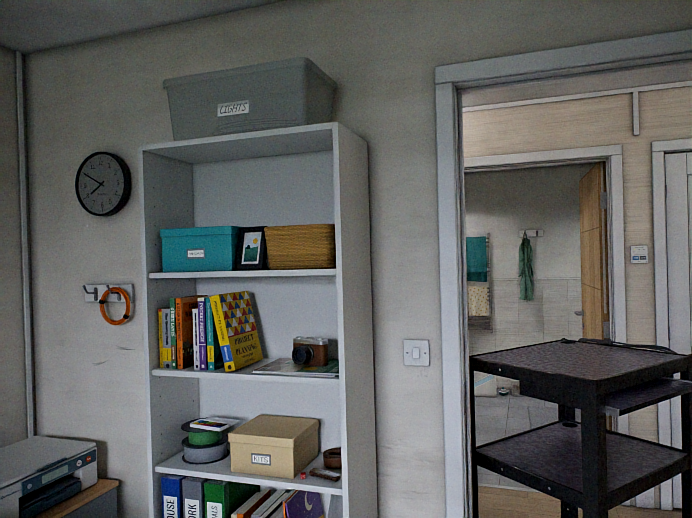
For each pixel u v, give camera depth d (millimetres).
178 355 1723
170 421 1809
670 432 2949
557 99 3099
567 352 2178
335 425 1796
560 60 1566
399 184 1749
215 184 1935
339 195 1489
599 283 3190
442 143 1683
